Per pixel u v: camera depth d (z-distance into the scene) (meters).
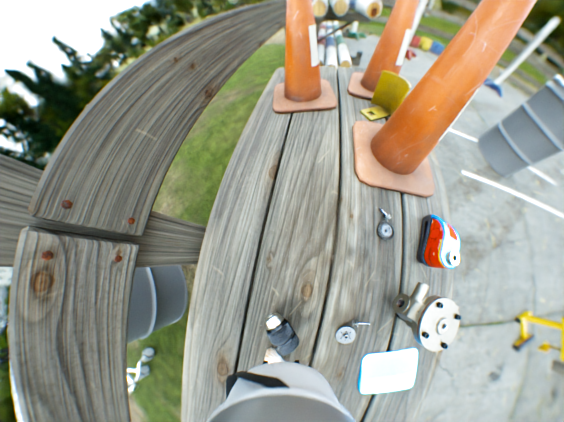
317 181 0.254
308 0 0.113
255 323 0.202
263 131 0.317
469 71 0.050
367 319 0.175
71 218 0.068
